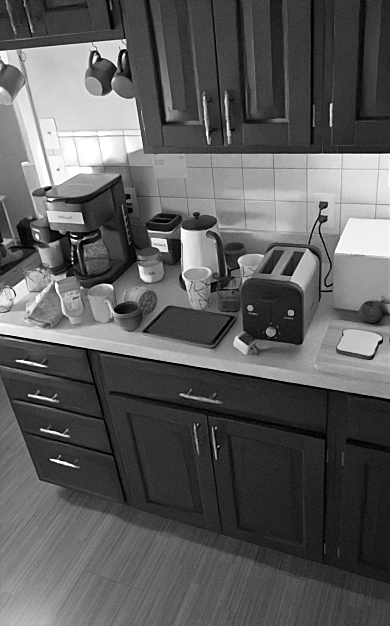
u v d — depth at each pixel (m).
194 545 2.019
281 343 1.479
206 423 1.621
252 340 1.444
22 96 1.989
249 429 1.562
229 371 1.456
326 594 1.804
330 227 1.796
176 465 1.791
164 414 1.677
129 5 1.359
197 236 1.688
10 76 1.710
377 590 1.796
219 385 1.517
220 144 1.455
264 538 1.806
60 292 1.626
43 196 1.892
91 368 1.731
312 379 1.359
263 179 1.801
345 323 1.495
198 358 1.477
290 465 1.575
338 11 1.187
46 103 1.983
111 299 1.650
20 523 2.196
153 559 1.988
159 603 1.843
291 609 1.775
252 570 1.907
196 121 1.456
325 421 1.445
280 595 1.819
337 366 1.337
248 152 1.457
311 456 1.519
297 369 1.374
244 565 1.927
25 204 4.747
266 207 1.850
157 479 1.876
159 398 1.656
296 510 1.675
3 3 1.499
